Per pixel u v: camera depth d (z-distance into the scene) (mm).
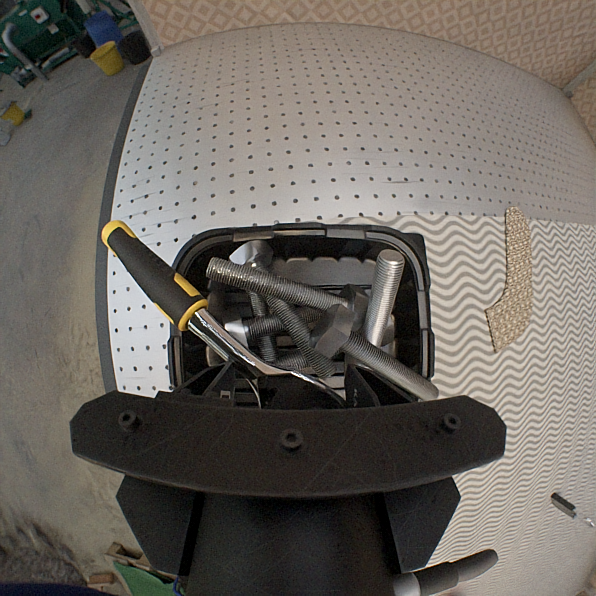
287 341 242
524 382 242
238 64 276
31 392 1071
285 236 202
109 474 1047
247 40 283
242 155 259
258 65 275
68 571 842
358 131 265
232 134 267
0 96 1350
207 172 257
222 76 273
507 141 274
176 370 190
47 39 989
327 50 281
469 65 292
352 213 255
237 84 271
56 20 841
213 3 218
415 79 279
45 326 1116
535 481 228
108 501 1024
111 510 1016
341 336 152
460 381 241
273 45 281
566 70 248
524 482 228
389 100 272
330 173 259
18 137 1256
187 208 253
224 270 163
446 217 256
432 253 252
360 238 204
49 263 1151
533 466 230
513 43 245
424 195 259
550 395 240
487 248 255
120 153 263
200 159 259
